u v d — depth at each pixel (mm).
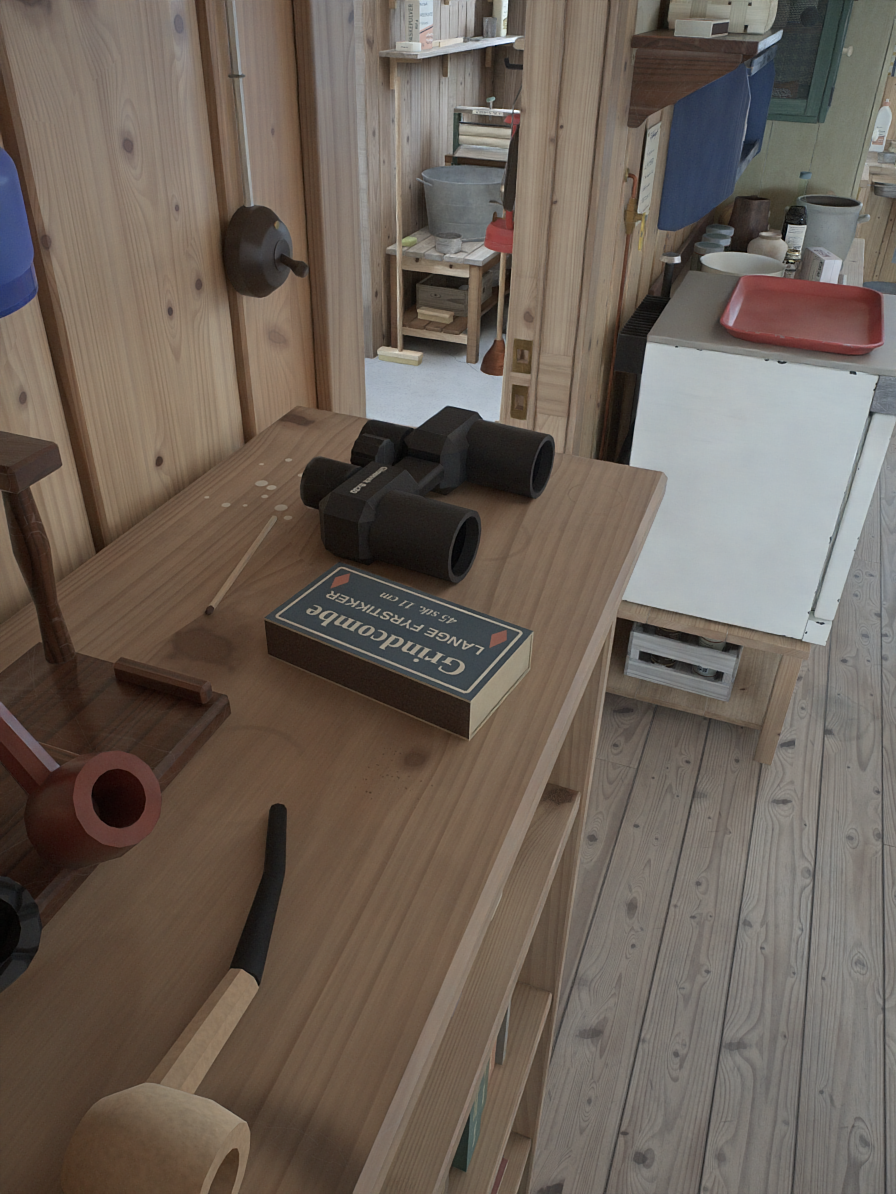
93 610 502
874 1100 1616
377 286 4425
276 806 380
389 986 323
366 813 388
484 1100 872
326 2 661
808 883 1998
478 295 4353
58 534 547
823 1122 1583
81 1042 303
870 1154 1542
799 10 2838
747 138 2721
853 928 1907
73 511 559
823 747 2352
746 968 1824
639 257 2193
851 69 3027
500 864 370
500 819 387
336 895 353
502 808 392
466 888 358
